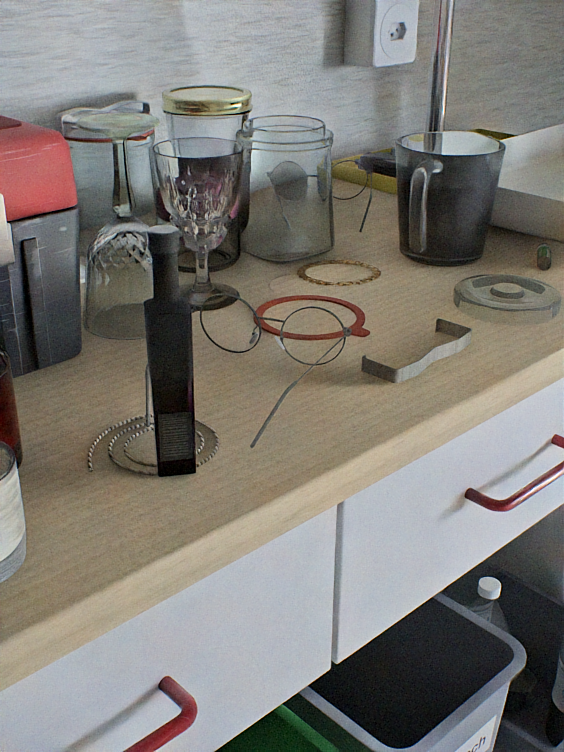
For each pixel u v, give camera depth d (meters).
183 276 0.913
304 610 0.646
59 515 0.550
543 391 0.787
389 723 1.350
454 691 1.232
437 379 0.715
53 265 0.694
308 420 0.656
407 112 1.375
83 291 0.875
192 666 0.579
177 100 0.951
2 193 0.644
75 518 0.548
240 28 1.112
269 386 0.702
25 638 0.462
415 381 0.712
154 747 0.520
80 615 0.483
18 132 0.661
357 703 1.393
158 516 0.550
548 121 1.648
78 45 0.974
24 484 0.580
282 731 1.038
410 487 0.689
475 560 0.805
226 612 0.585
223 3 1.083
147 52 1.035
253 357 0.748
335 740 1.066
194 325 0.805
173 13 1.041
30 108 0.960
